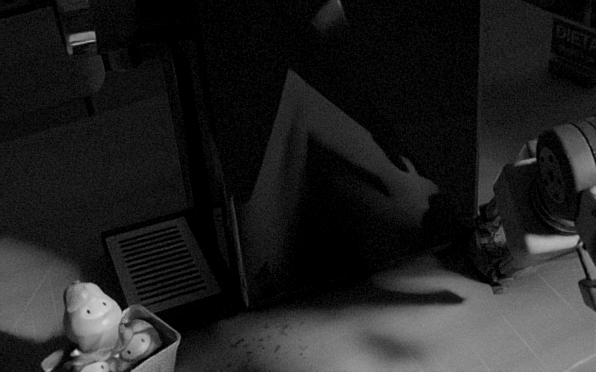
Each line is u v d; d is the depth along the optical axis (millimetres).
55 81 1579
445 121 896
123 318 874
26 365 895
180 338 911
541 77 1347
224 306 918
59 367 827
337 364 861
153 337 844
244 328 917
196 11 745
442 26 840
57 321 950
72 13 761
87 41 781
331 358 869
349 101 842
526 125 1227
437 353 863
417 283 956
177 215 1054
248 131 818
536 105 1274
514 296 926
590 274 717
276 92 809
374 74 838
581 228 626
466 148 923
